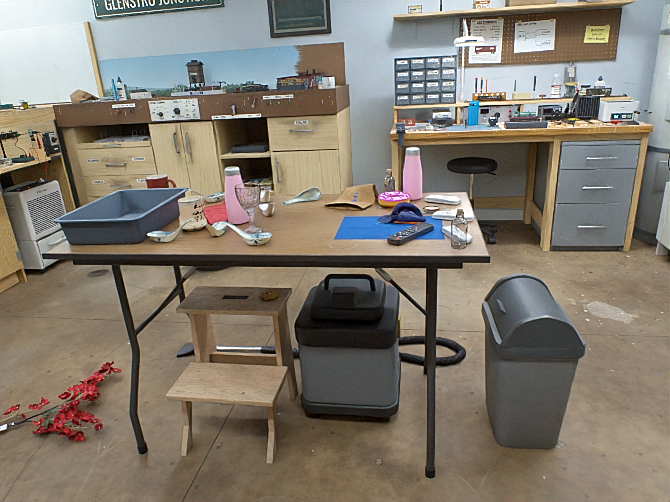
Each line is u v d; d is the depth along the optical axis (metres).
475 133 2.860
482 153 3.569
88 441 1.677
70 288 2.950
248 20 3.485
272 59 3.549
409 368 1.981
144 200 1.677
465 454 1.528
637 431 1.572
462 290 2.623
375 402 1.637
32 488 1.489
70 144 3.422
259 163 3.856
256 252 1.249
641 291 2.489
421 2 3.268
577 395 1.760
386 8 3.316
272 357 1.735
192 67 3.501
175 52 3.650
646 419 1.620
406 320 2.352
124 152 3.360
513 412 1.480
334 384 1.637
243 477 1.492
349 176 3.610
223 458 1.571
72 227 1.362
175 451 1.612
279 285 2.820
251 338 2.276
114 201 1.637
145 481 1.496
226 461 1.558
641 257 2.898
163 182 1.773
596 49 3.184
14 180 3.525
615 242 2.973
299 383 1.928
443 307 2.455
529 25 3.196
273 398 1.489
